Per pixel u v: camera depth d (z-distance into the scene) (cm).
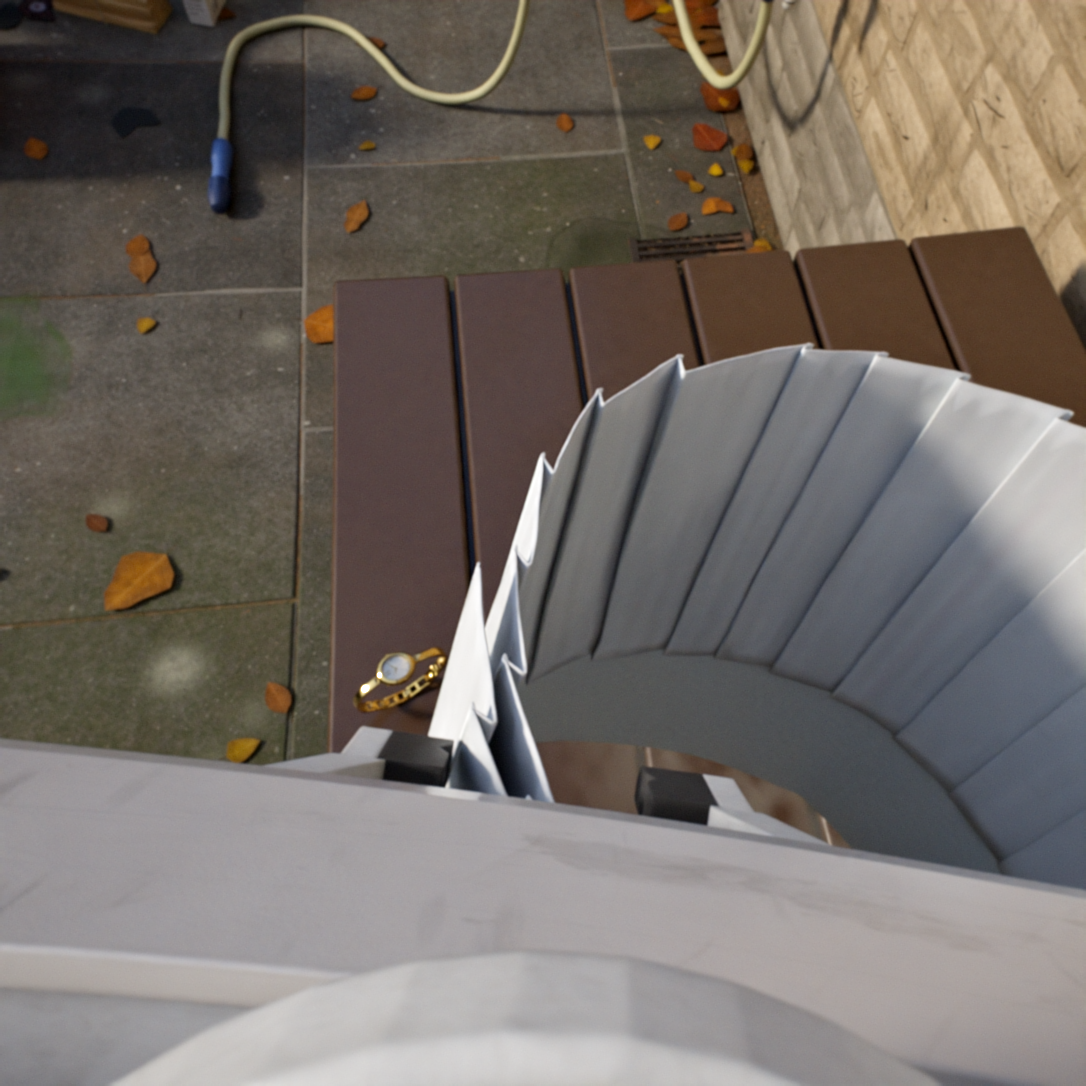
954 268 80.6
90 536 135.2
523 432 71.6
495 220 169.1
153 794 8.4
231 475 140.8
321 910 6.8
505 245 166.1
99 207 167.8
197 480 140.3
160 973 6.0
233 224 166.9
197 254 163.1
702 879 8.2
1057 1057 6.6
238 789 8.7
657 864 8.4
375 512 67.7
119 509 137.5
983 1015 6.9
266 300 158.5
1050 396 73.8
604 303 78.5
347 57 190.3
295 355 152.7
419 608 63.9
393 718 59.9
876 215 128.5
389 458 70.2
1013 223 97.9
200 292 159.0
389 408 72.5
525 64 190.7
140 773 8.8
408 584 64.8
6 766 8.7
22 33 190.0
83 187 170.0
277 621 128.8
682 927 7.3
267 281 160.5
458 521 67.5
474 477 69.5
